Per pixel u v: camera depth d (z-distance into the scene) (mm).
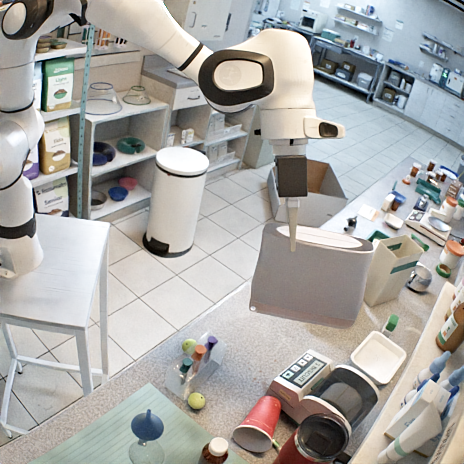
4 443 1259
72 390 1630
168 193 2290
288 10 7931
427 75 6717
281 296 719
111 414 720
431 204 1859
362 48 7198
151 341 1974
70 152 2088
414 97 6541
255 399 830
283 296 718
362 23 7092
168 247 2506
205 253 2625
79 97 2293
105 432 683
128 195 2769
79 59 2108
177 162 2248
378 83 6884
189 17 2309
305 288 691
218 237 2792
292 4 7809
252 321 1017
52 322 849
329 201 3027
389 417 426
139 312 2108
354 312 705
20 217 864
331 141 4855
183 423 744
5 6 1194
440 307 617
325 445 570
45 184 2102
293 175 591
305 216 3100
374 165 4560
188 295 2292
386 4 6582
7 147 715
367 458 375
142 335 1991
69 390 1625
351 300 686
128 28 576
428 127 6669
